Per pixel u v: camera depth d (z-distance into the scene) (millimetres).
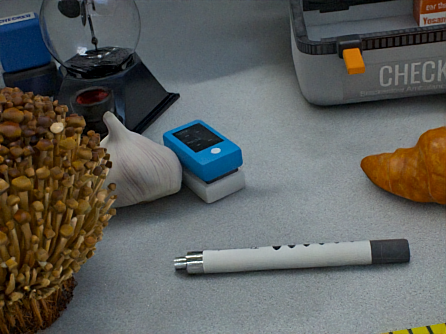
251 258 445
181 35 780
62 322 436
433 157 462
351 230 474
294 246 446
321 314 416
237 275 451
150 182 494
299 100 629
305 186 521
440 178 461
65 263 394
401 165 481
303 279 441
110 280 462
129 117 604
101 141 516
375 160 497
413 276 433
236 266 447
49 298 427
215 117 622
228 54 726
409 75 582
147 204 526
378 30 695
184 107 644
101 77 596
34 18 656
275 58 705
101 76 608
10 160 367
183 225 500
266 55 713
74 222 380
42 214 392
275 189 523
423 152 469
